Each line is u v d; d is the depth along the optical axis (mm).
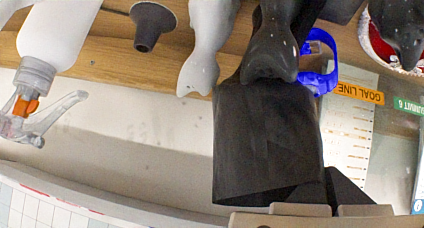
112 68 315
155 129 311
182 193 289
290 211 90
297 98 138
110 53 322
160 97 323
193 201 286
